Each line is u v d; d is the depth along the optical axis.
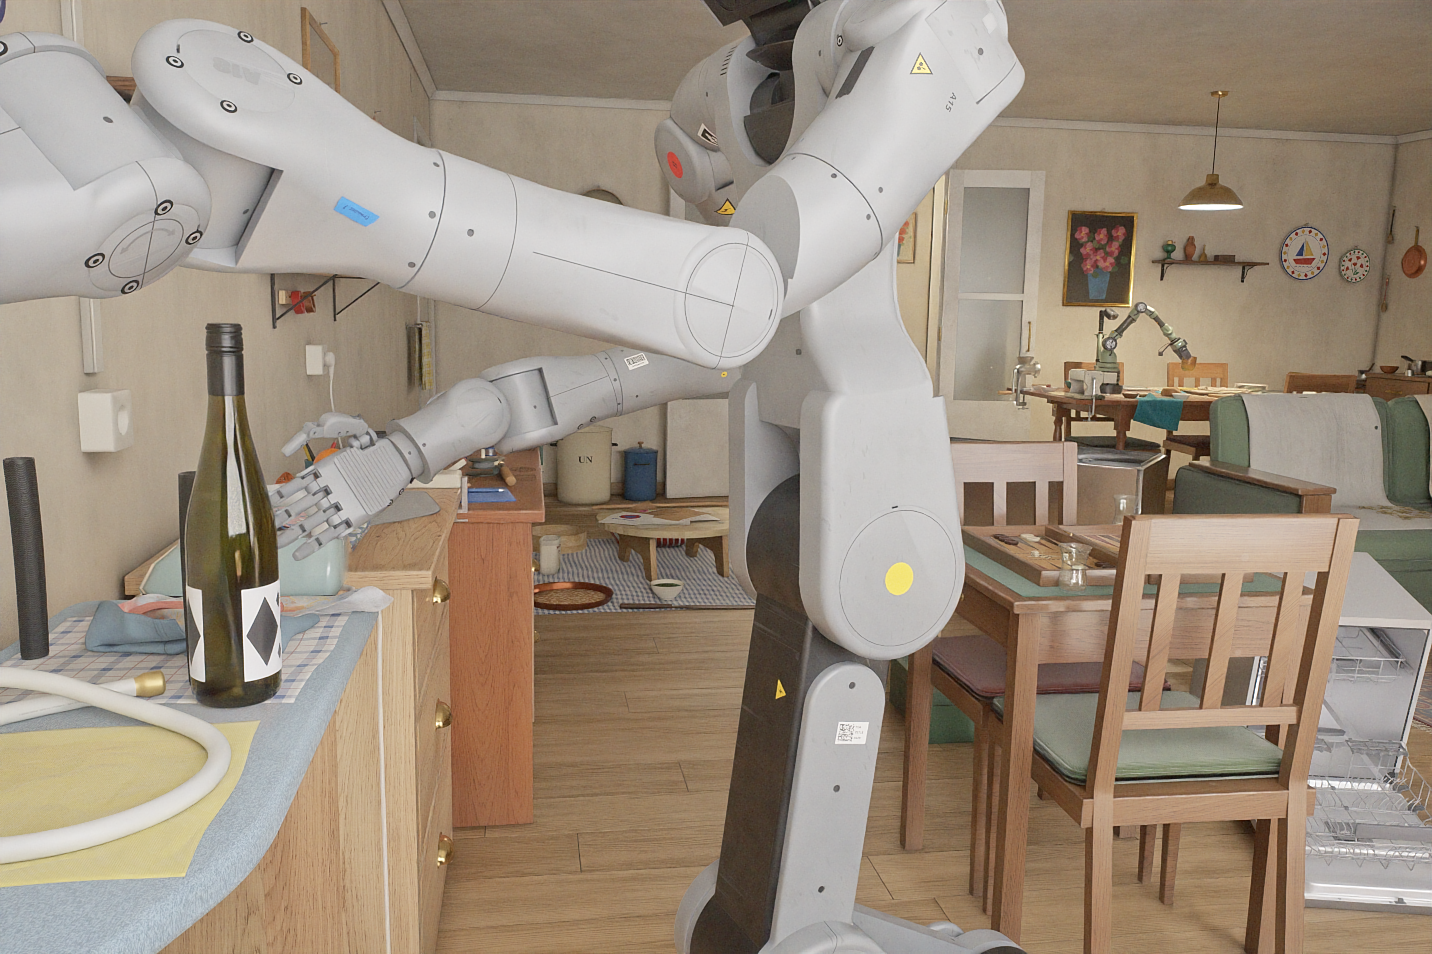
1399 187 7.815
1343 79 5.971
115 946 0.644
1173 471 7.948
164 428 1.810
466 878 2.448
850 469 1.001
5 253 0.459
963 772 3.057
